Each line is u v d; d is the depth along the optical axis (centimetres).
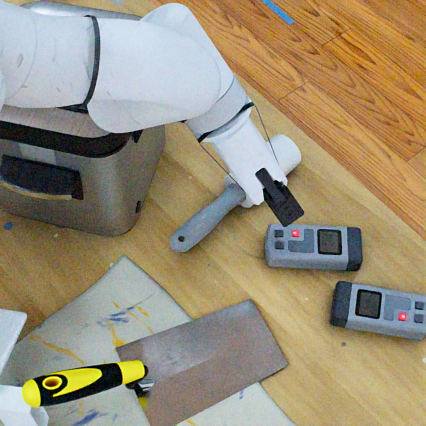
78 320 98.0
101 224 102.0
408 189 215.5
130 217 103.0
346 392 93.9
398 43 245.9
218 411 92.3
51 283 100.8
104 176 93.1
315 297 100.7
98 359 95.4
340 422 91.9
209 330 97.5
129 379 86.7
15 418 83.9
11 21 61.9
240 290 101.0
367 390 94.1
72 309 98.8
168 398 92.7
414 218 210.4
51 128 87.8
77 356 95.5
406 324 96.1
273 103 230.6
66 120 88.4
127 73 67.7
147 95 69.3
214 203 103.8
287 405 92.9
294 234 102.5
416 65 240.9
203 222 102.1
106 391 93.2
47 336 96.7
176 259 103.2
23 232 104.8
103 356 95.6
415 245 105.2
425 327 96.0
